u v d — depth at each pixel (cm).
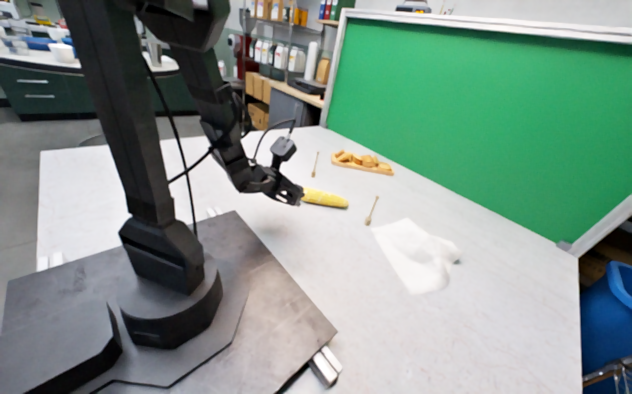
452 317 48.4
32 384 22.9
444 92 93.6
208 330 33.8
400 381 36.8
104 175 66.4
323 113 142.5
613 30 59.5
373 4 191.0
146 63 25.7
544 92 73.2
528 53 73.6
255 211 65.4
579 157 71.4
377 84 113.9
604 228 69.9
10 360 24.1
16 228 133.5
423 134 104.0
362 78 119.1
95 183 62.9
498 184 88.4
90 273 38.5
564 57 68.4
